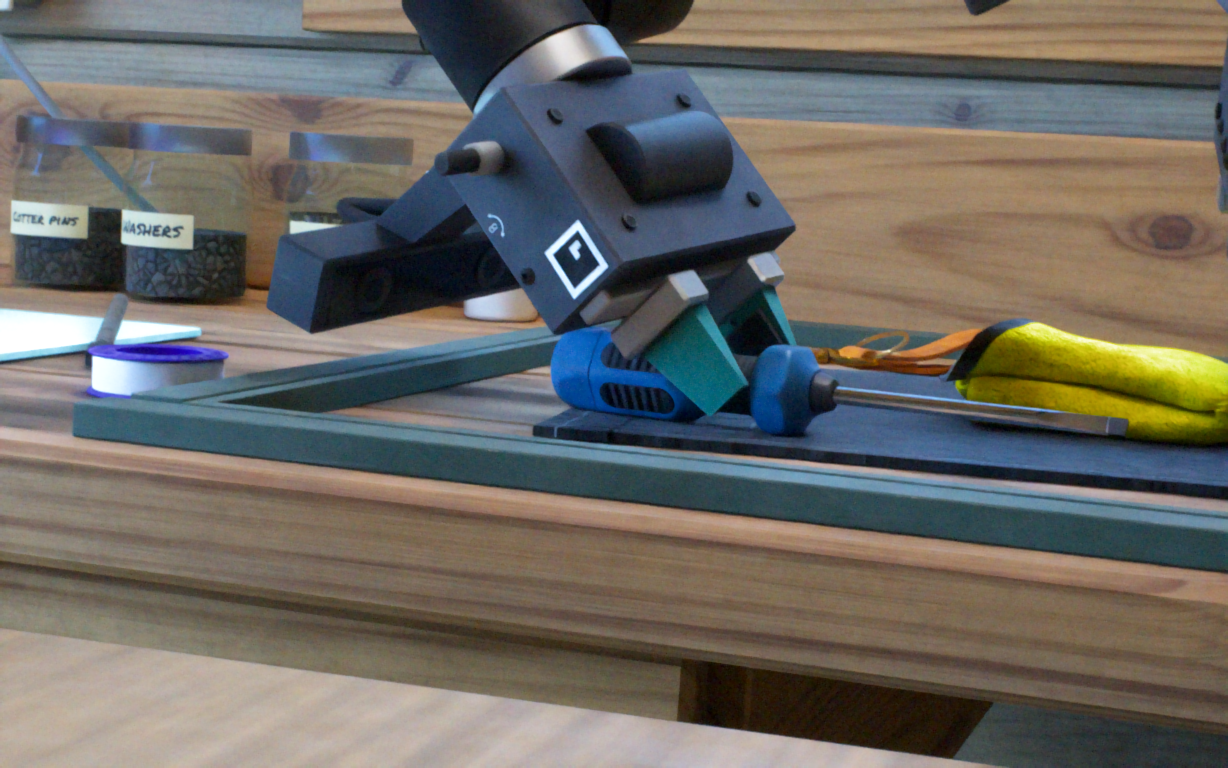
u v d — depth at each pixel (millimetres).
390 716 497
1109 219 1101
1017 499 562
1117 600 522
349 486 596
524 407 789
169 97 1287
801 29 1172
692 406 721
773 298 736
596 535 569
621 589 568
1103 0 1115
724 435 707
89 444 635
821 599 549
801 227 1158
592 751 478
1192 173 1084
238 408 654
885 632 544
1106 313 1105
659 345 710
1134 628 522
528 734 489
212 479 608
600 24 774
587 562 570
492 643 610
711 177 732
